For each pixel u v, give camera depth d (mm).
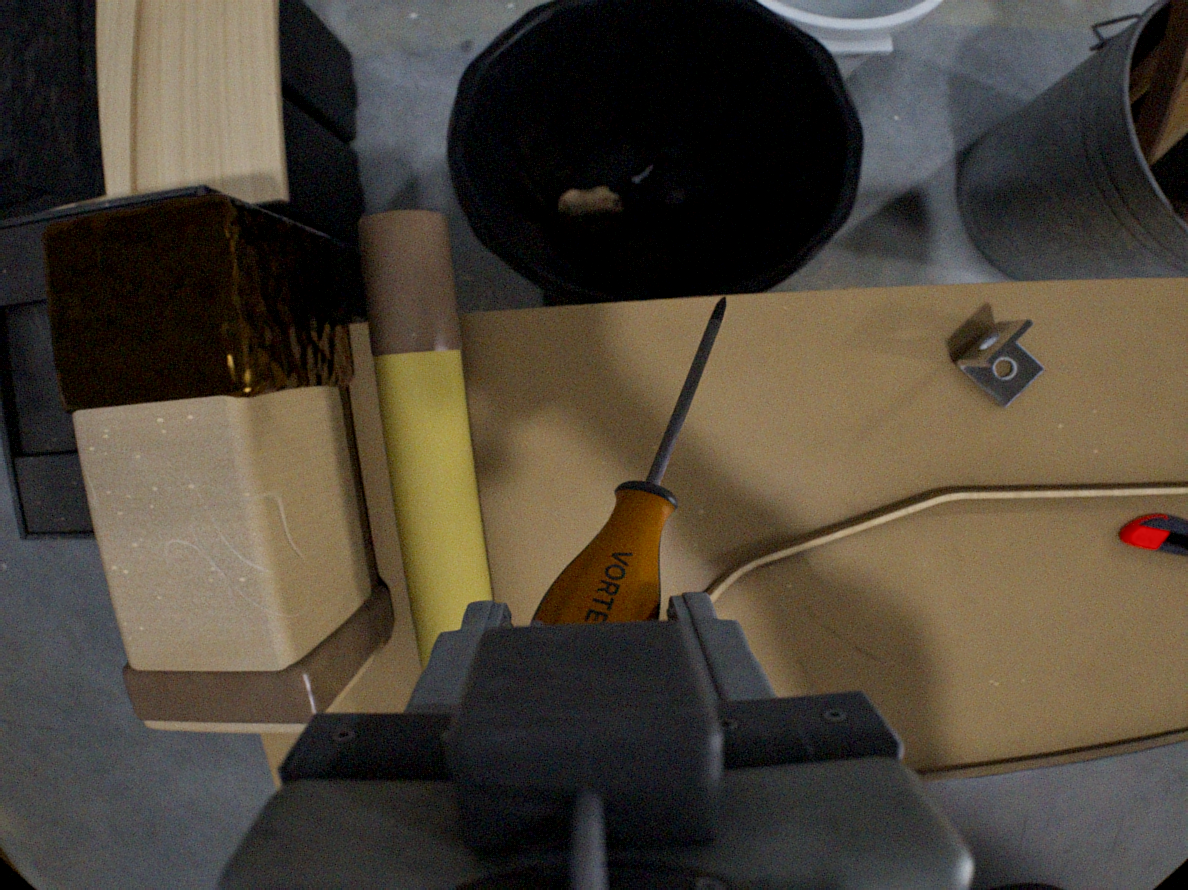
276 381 344
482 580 431
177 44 840
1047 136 942
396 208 1327
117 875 1522
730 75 926
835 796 93
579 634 110
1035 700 468
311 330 390
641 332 448
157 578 328
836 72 754
